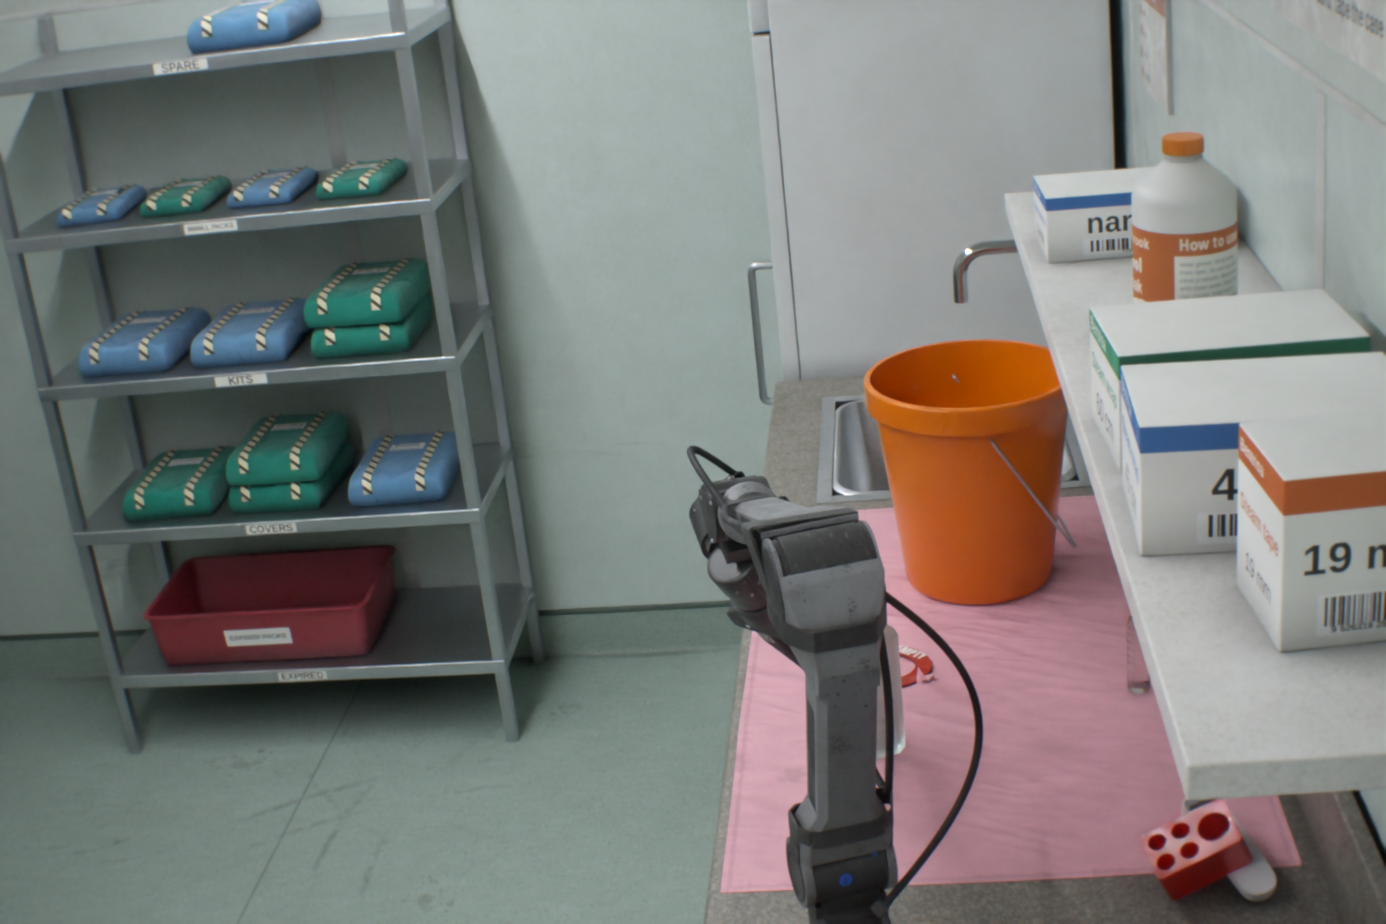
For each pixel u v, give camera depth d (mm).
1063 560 2286
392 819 3560
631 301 3818
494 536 4058
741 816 1813
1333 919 1544
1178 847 1591
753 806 1828
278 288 3878
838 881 1459
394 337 3533
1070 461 2586
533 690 4011
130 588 4200
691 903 3194
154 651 3937
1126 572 1236
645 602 4088
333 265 3846
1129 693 1956
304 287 3871
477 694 4020
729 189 3706
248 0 3641
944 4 2817
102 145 3788
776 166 2944
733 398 3880
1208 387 1272
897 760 1881
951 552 2163
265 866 3440
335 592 4069
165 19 3671
